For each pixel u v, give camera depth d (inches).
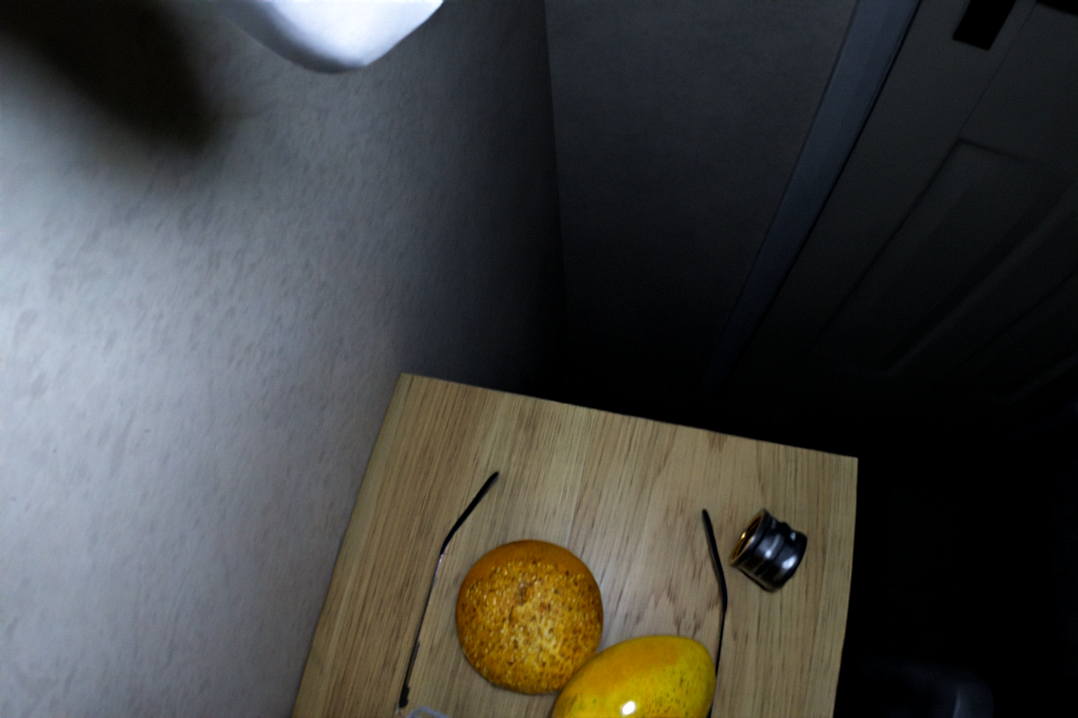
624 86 21.31
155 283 5.43
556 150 25.83
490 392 12.39
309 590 10.13
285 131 7.05
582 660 8.96
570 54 20.44
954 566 39.01
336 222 8.97
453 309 15.93
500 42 14.86
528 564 9.57
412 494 11.54
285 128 7.03
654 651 8.29
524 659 8.71
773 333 35.97
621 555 10.61
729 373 42.89
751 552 9.25
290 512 9.13
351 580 10.84
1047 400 32.61
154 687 5.93
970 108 16.63
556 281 33.38
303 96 7.21
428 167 12.15
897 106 17.97
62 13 3.35
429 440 12.03
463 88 13.04
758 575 9.30
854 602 39.15
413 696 9.74
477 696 9.66
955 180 20.27
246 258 6.92
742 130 21.70
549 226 27.91
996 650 35.26
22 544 4.02
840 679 20.20
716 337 38.36
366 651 10.18
